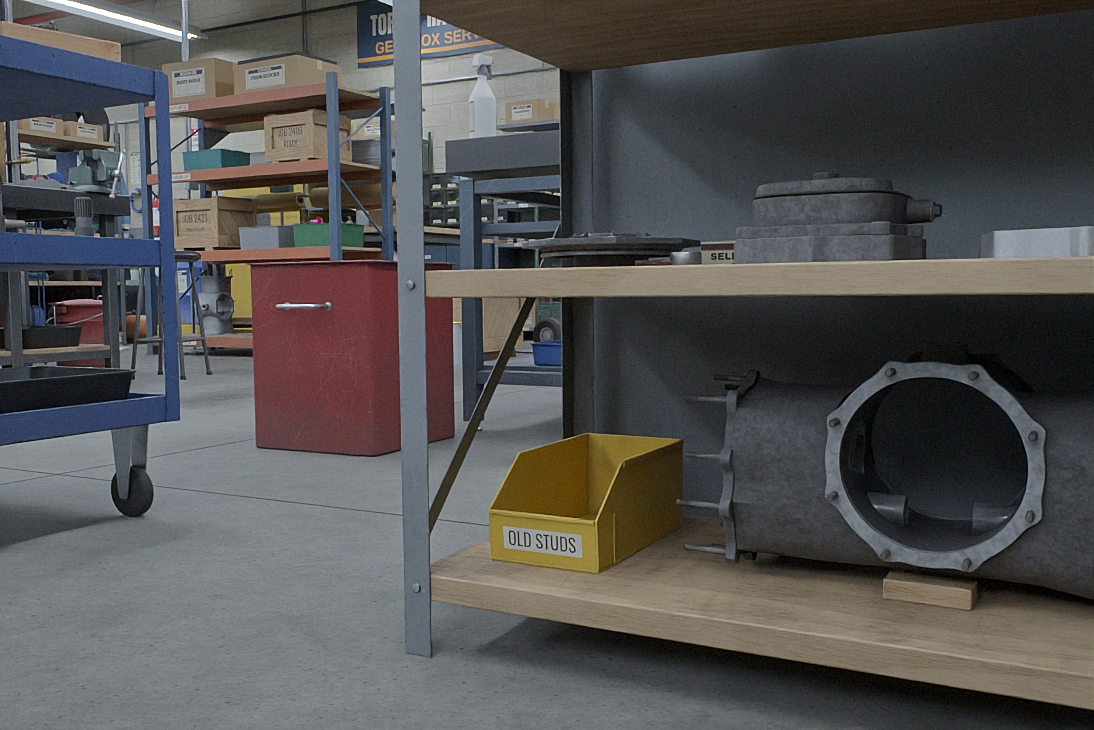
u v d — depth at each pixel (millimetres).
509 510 1310
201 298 7460
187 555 1705
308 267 2756
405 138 1182
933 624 1018
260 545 1769
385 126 6982
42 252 1739
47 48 1738
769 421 1143
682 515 1446
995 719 1029
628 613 1090
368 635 1299
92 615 1390
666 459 1387
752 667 1177
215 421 3498
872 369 1417
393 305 2763
